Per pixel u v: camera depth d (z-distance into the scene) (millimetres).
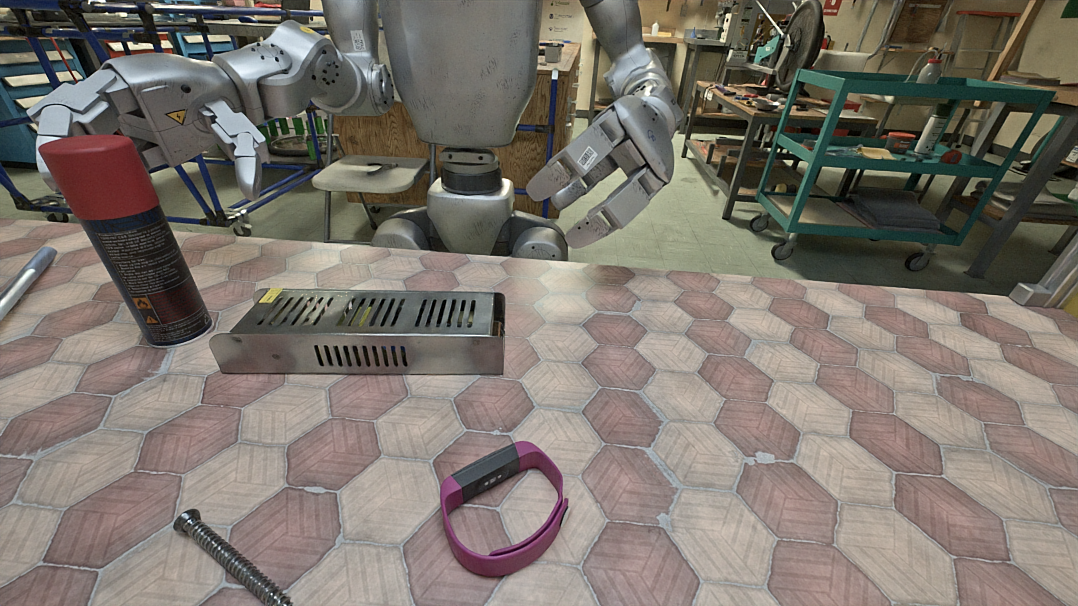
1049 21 4150
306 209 2532
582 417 289
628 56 590
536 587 201
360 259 460
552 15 4747
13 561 201
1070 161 3467
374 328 303
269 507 228
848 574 212
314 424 275
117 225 278
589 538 222
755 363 344
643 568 211
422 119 589
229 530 217
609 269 465
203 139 383
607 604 197
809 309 415
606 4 543
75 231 486
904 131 5013
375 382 308
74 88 299
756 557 217
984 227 2762
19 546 207
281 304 322
